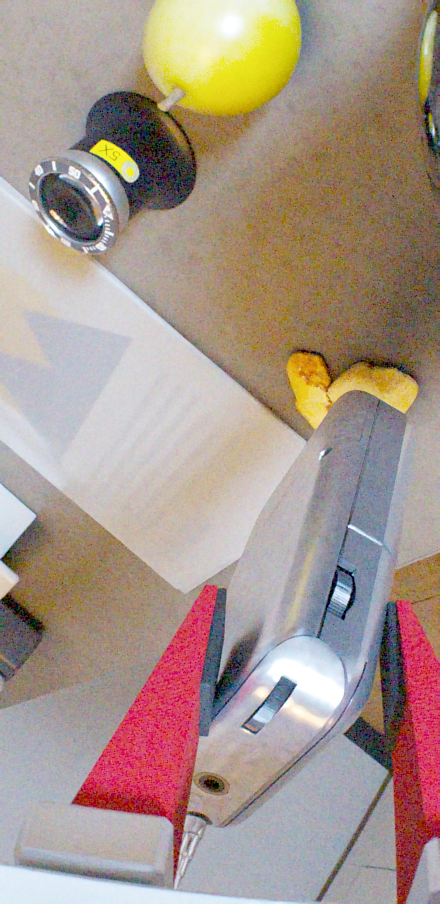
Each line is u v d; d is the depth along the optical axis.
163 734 0.142
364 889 2.338
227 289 0.343
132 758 0.136
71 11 0.280
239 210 0.309
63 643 0.832
